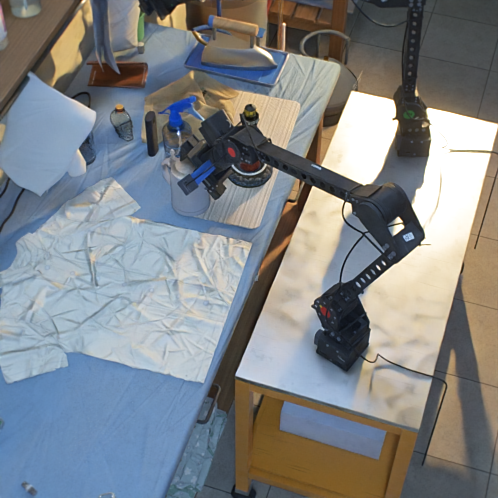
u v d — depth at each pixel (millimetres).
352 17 4246
